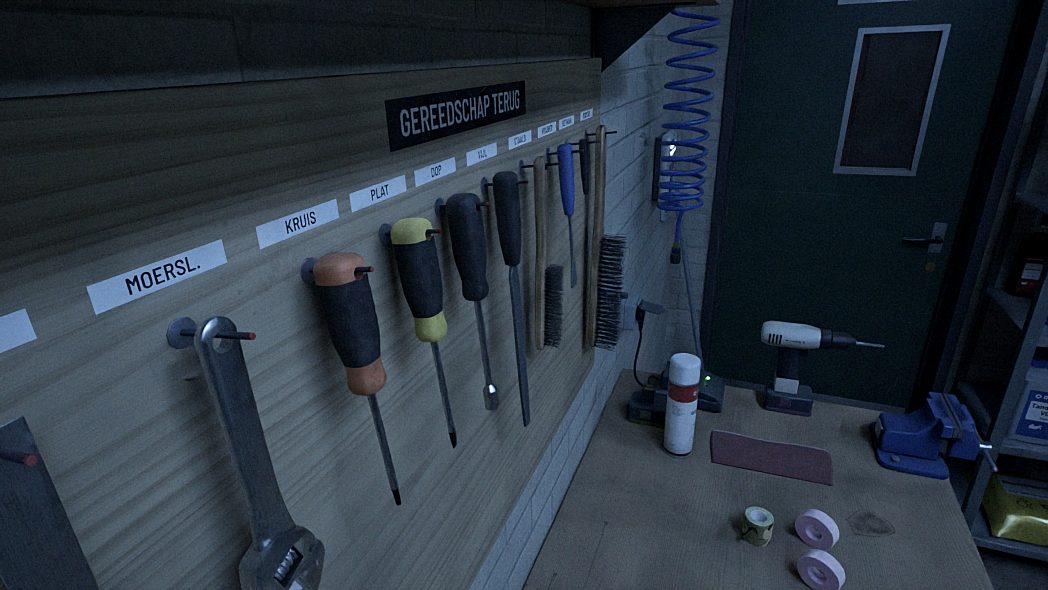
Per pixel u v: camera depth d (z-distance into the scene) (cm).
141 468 29.3
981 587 97.4
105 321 26.8
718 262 256.9
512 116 67.6
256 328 35.3
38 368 24.4
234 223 32.8
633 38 98.0
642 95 148.5
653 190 179.8
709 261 244.6
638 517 114.8
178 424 31.0
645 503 118.2
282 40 37.0
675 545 108.0
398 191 47.6
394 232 44.3
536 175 70.4
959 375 220.6
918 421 126.3
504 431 77.7
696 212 240.4
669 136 172.1
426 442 57.5
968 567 101.1
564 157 78.3
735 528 111.2
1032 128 187.0
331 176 39.9
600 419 145.9
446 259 56.8
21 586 22.4
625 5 93.9
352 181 42.1
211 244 31.5
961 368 219.5
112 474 27.9
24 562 22.4
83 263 25.6
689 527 111.9
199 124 30.1
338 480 44.8
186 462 31.8
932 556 103.6
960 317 215.5
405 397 52.7
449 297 58.3
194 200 30.3
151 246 28.4
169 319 29.8
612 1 85.5
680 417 126.9
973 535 204.2
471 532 71.1
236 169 32.5
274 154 35.0
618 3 89.5
